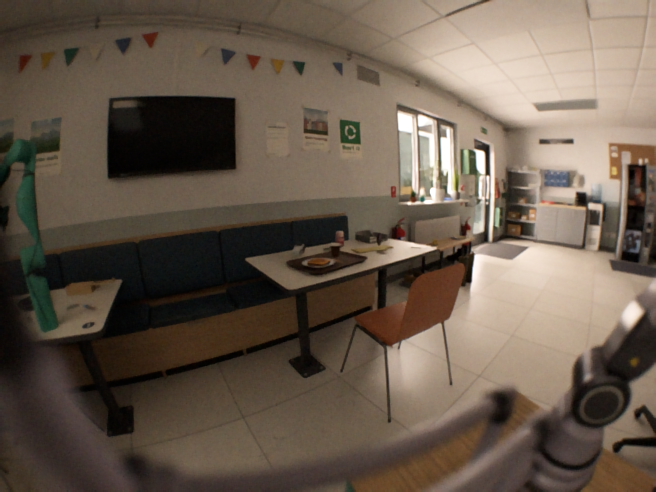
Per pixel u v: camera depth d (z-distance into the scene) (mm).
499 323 2012
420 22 1807
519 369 1380
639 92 1644
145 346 1331
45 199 1133
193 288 1827
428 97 3312
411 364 1643
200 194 1848
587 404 198
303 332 1612
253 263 1589
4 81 698
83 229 1345
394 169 3042
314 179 2424
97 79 1214
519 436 116
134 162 1458
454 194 3753
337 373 1604
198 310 1544
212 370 1584
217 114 1750
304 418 1217
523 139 5160
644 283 2043
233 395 1364
